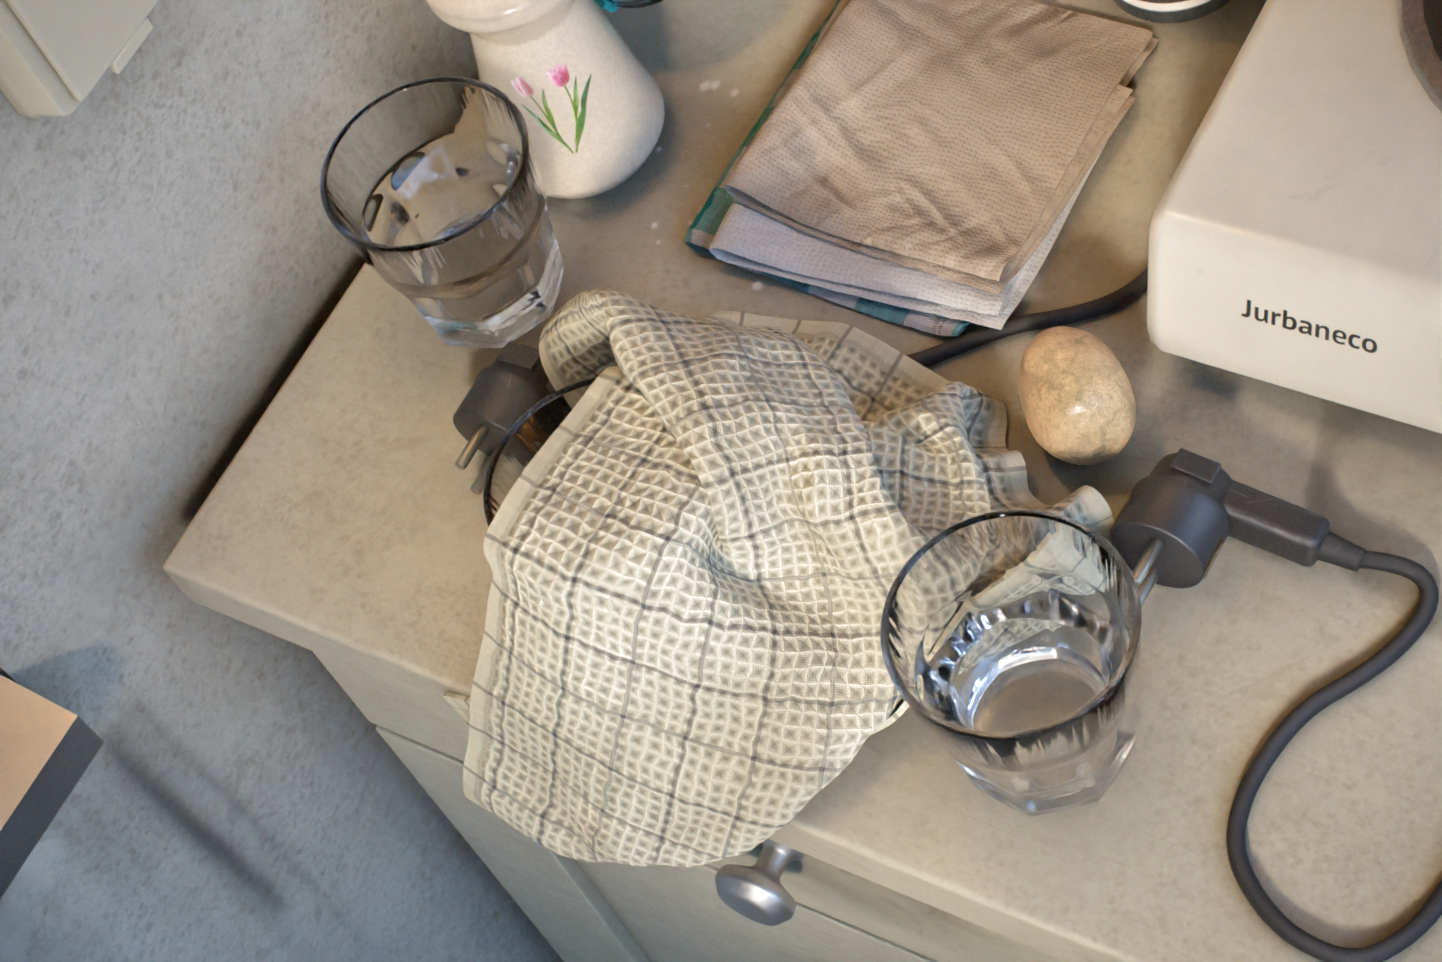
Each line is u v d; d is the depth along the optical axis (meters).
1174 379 0.990
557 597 0.908
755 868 1.038
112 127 0.997
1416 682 0.903
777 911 1.031
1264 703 0.913
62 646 1.064
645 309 0.947
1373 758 0.892
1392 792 0.884
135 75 0.999
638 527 0.902
